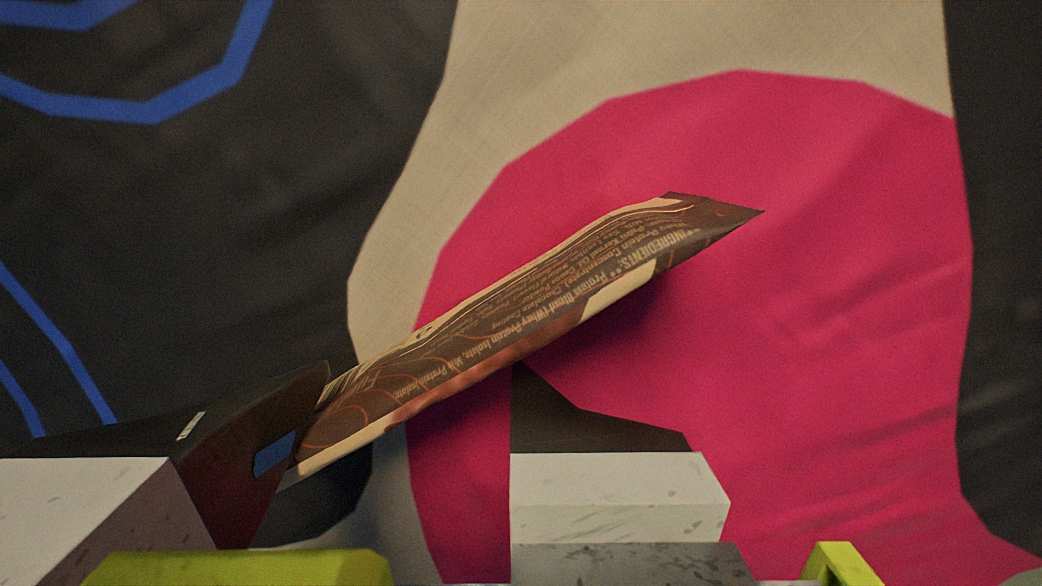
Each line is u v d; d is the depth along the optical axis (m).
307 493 0.200
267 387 0.109
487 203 0.145
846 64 0.126
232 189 0.146
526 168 0.141
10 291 0.164
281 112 0.136
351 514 0.204
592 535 0.067
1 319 0.169
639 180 0.141
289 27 0.127
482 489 0.195
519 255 0.152
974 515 0.192
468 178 0.142
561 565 0.064
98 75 0.134
